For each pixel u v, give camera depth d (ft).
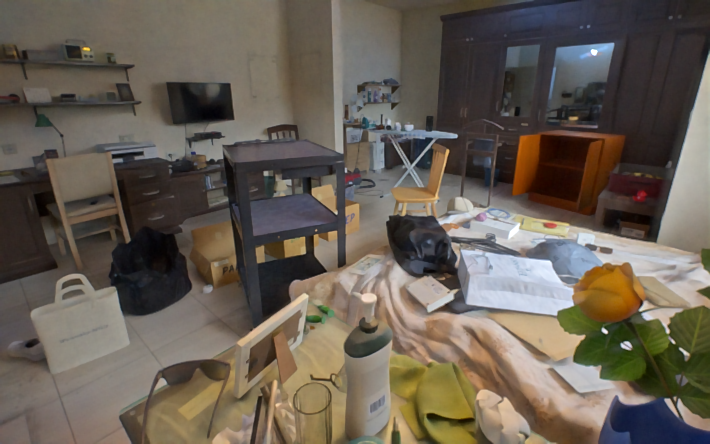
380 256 5.980
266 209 7.200
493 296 4.589
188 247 10.697
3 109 9.633
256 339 2.223
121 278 7.121
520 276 4.699
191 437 2.079
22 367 6.031
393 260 5.773
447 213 8.038
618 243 6.867
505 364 3.745
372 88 21.003
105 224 11.969
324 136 15.841
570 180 15.083
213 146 14.320
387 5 20.121
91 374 5.872
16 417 5.099
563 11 14.557
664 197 9.476
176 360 6.166
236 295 8.137
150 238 8.282
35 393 5.506
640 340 1.192
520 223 7.845
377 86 21.313
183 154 13.487
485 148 12.952
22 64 9.564
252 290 6.024
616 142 12.840
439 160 10.858
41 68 10.040
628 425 1.083
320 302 5.506
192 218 13.187
